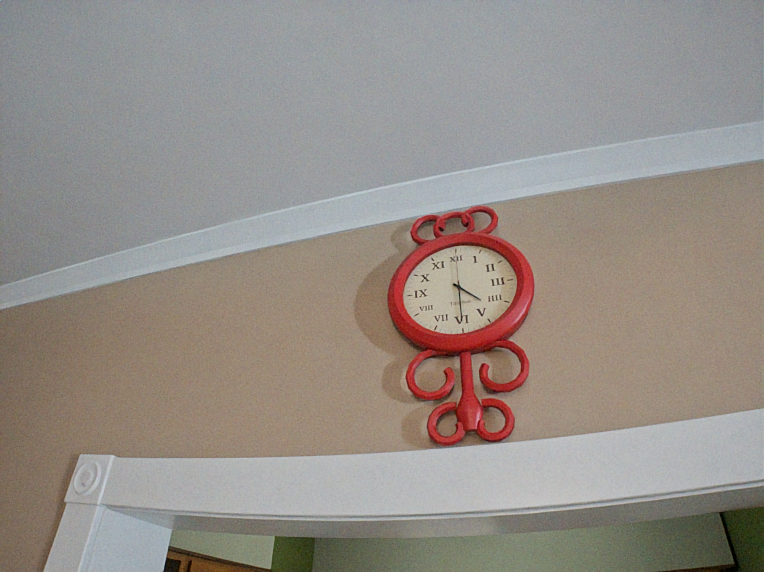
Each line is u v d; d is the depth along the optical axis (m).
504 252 0.777
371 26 0.686
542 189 0.877
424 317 0.758
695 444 0.514
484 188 0.907
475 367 0.699
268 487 0.655
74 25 0.667
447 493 0.578
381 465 0.628
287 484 0.650
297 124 0.840
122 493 0.718
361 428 0.692
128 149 0.883
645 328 0.649
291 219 1.016
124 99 0.788
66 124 0.827
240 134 0.859
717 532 3.225
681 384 0.582
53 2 0.634
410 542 3.967
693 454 0.508
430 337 0.712
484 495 0.562
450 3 0.650
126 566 0.738
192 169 0.928
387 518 0.596
